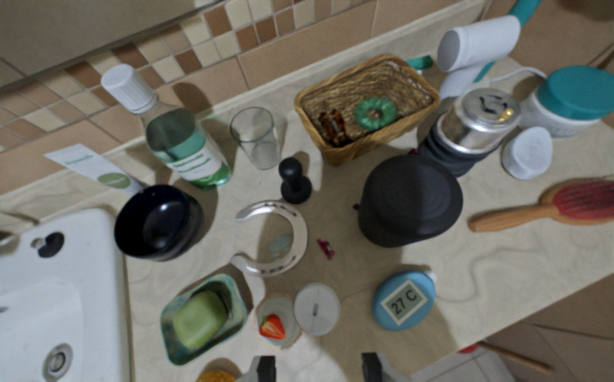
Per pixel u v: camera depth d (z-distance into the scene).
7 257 0.385
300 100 0.389
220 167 0.368
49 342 0.452
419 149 0.375
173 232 0.370
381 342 0.283
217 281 0.330
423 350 0.274
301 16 0.326
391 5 0.368
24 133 0.310
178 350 0.301
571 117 0.316
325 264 0.330
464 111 0.268
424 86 0.350
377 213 0.216
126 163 0.401
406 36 0.413
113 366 0.294
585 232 0.302
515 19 0.281
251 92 0.396
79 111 0.314
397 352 0.277
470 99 0.270
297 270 0.332
